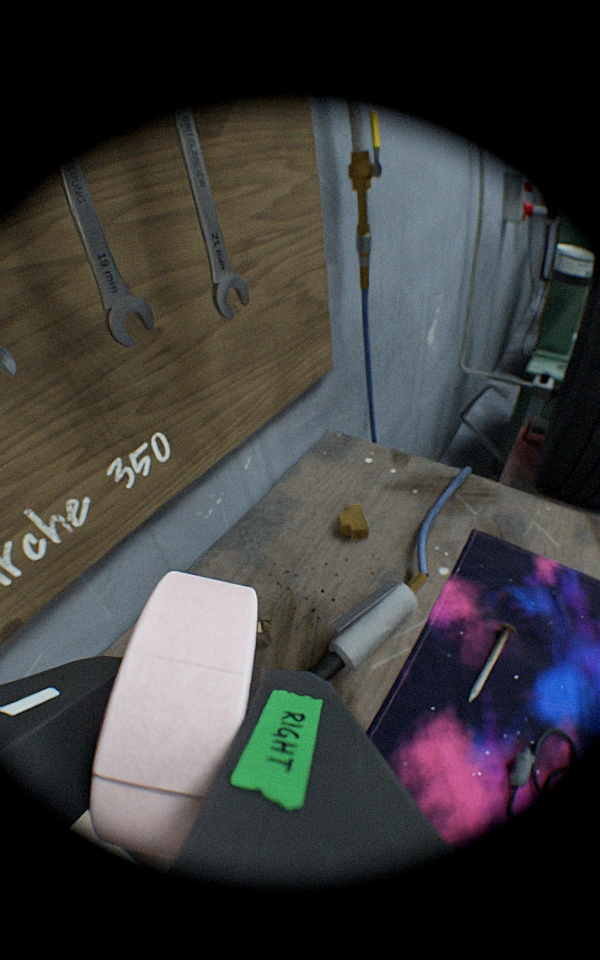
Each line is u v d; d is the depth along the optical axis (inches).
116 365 12.86
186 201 12.33
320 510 22.86
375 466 25.12
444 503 20.58
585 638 14.44
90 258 9.48
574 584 16.42
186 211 12.51
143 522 17.65
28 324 9.96
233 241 14.75
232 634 2.80
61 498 12.94
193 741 2.22
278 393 21.24
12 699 2.37
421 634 16.16
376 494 23.14
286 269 17.95
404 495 22.71
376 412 36.64
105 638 18.16
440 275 38.06
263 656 16.64
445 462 72.80
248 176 13.89
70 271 10.31
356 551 20.17
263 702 2.55
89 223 9.01
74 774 2.30
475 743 12.54
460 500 21.70
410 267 31.26
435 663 15.11
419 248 31.41
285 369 20.95
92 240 9.28
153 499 16.59
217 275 13.08
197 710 2.32
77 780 2.32
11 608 12.58
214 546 22.00
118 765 2.07
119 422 13.82
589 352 17.86
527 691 13.48
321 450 27.37
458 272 42.87
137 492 15.72
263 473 24.42
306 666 16.01
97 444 13.40
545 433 33.76
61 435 12.14
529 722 12.60
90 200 8.75
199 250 13.67
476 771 11.81
